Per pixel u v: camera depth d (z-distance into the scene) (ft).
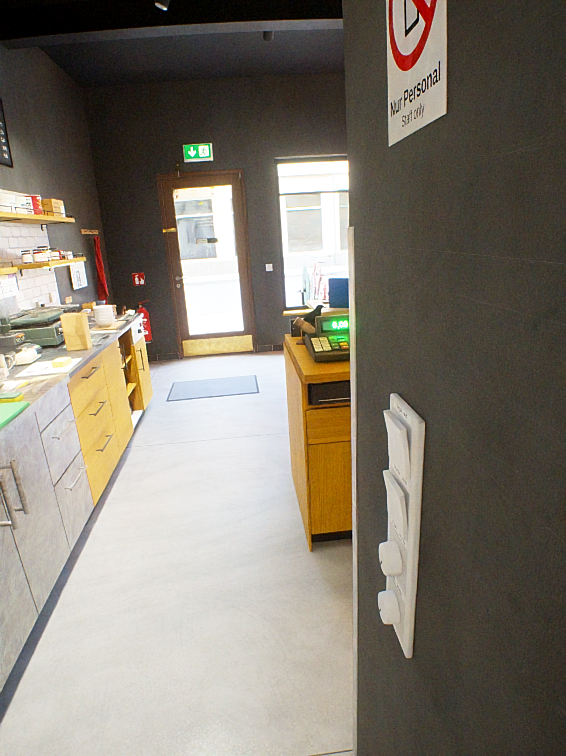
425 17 1.065
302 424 6.742
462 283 1.050
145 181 17.639
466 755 1.206
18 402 6.070
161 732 4.641
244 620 6.075
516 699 0.932
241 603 6.374
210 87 16.832
